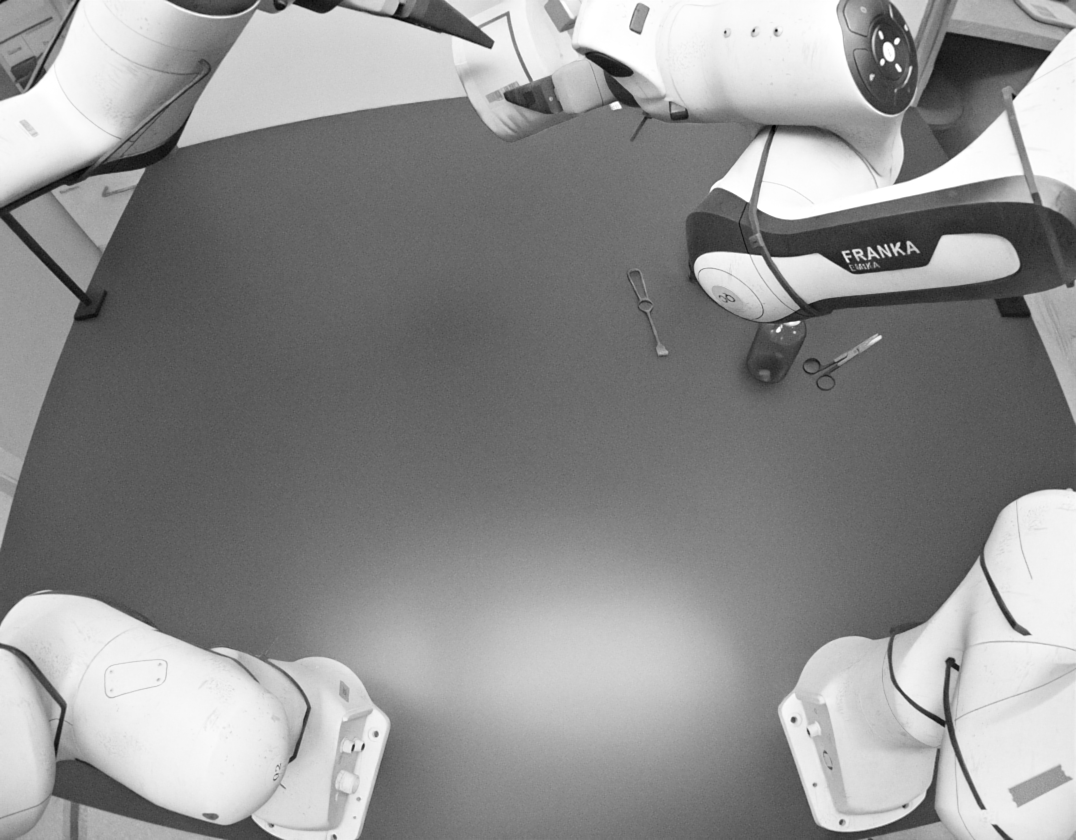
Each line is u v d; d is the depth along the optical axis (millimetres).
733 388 802
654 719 629
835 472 738
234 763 303
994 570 344
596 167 1014
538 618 690
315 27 974
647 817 581
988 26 1006
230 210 1055
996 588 333
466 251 946
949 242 227
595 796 596
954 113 1334
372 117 1142
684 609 681
